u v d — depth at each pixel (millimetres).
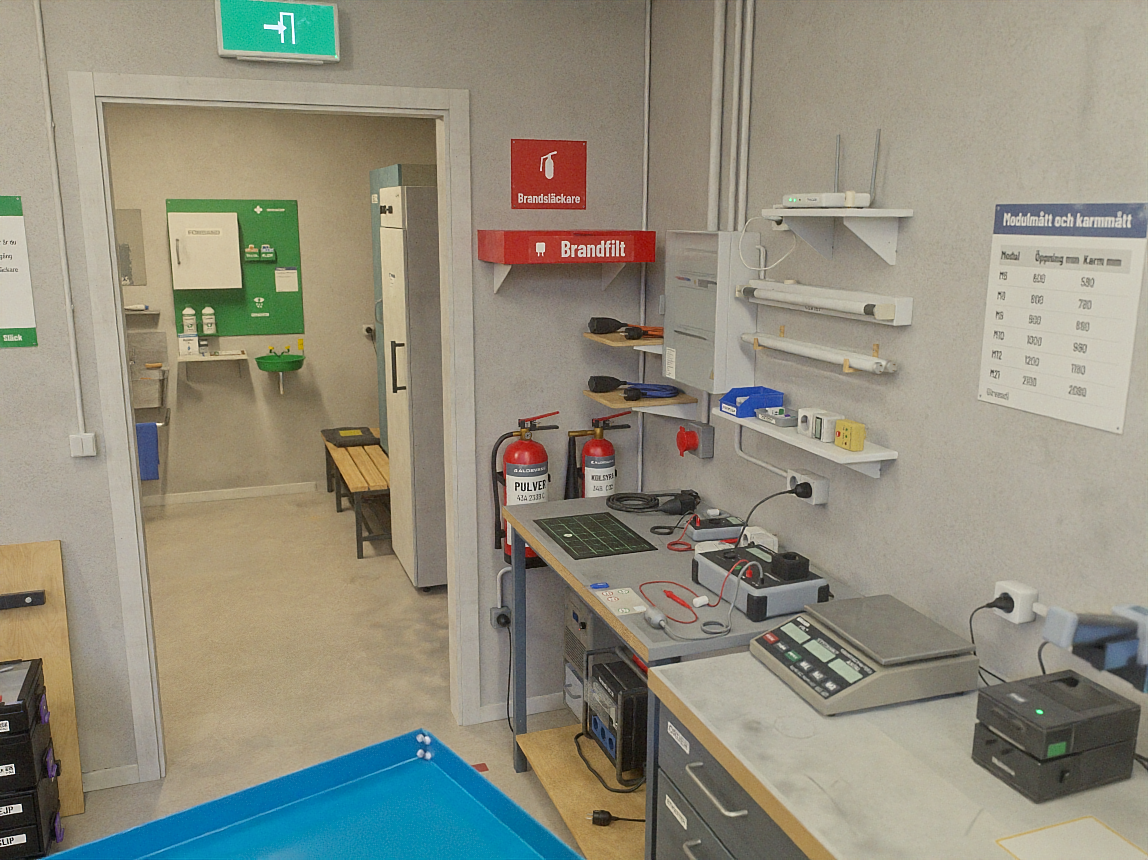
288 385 6318
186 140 5828
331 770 1662
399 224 4435
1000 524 1947
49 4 2678
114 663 3092
